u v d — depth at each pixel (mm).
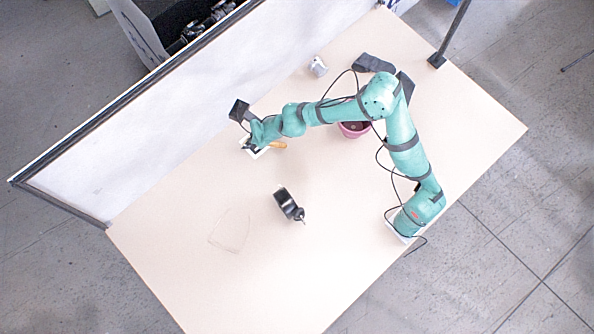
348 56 1951
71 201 1451
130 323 2297
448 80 1914
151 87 1313
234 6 1771
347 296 1646
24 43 2802
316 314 1628
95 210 1600
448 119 1859
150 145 1543
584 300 2323
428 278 2360
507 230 2435
